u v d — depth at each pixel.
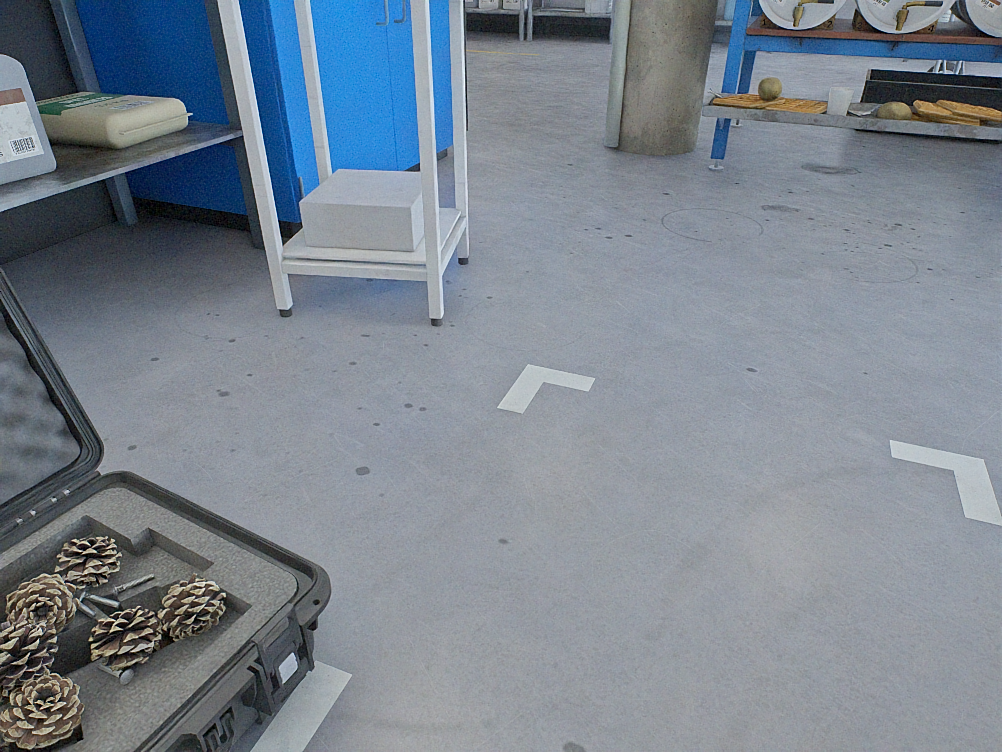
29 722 0.596
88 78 1.826
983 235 2.010
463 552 0.943
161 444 1.143
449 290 1.665
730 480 1.074
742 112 2.189
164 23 1.731
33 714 0.595
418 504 1.023
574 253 1.873
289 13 1.666
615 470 1.093
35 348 0.826
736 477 1.080
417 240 1.501
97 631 0.657
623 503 1.028
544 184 2.421
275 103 1.726
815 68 4.846
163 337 1.456
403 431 1.178
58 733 0.606
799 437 1.170
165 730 0.591
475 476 1.079
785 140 3.003
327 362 1.372
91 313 1.549
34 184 1.309
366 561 0.928
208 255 1.844
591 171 2.566
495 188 2.377
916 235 2.007
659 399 1.267
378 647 0.814
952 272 1.777
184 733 0.593
